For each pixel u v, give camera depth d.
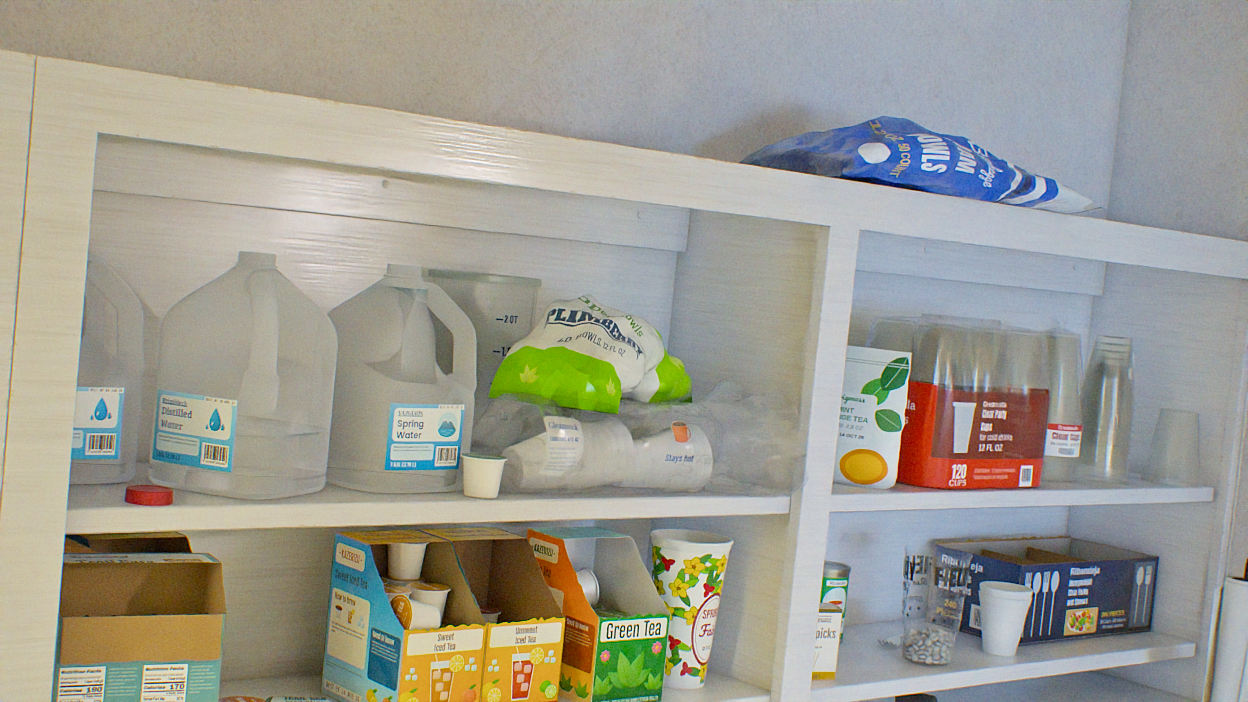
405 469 1.834
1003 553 2.863
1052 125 2.881
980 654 2.543
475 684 1.919
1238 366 2.772
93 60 1.821
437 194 2.083
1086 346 2.995
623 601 2.151
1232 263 2.715
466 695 1.913
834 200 2.122
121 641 1.624
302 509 1.712
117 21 1.833
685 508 2.045
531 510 1.897
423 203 2.072
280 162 1.944
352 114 1.678
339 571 1.956
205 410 1.702
